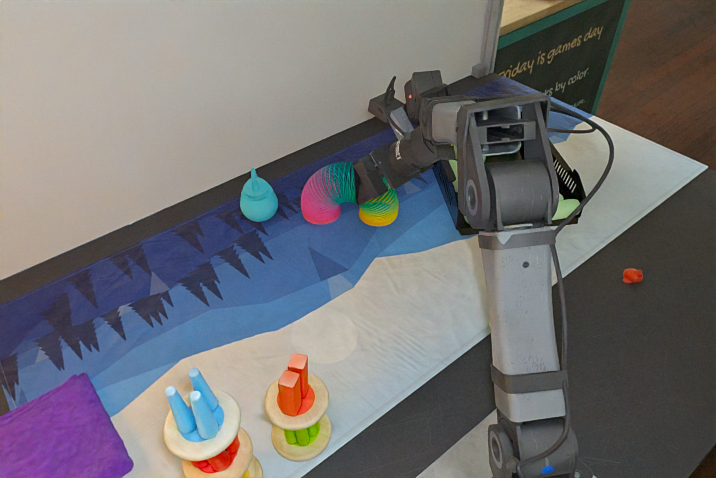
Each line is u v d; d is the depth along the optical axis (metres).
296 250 0.972
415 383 0.765
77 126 0.880
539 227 0.543
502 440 0.539
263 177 1.140
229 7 0.935
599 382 0.760
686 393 0.744
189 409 0.538
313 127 1.205
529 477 0.537
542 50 1.810
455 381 0.767
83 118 0.880
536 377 0.530
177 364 0.798
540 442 0.531
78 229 0.978
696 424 0.710
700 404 0.731
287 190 1.103
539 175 0.518
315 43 1.088
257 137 1.122
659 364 0.779
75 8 0.789
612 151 0.586
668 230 0.988
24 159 0.856
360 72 1.206
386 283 0.907
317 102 1.173
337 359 0.798
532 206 0.519
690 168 1.123
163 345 0.824
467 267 0.930
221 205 1.072
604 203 1.047
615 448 0.689
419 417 0.728
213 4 0.915
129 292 0.907
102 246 0.994
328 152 1.203
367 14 1.132
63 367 0.800
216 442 0.538
